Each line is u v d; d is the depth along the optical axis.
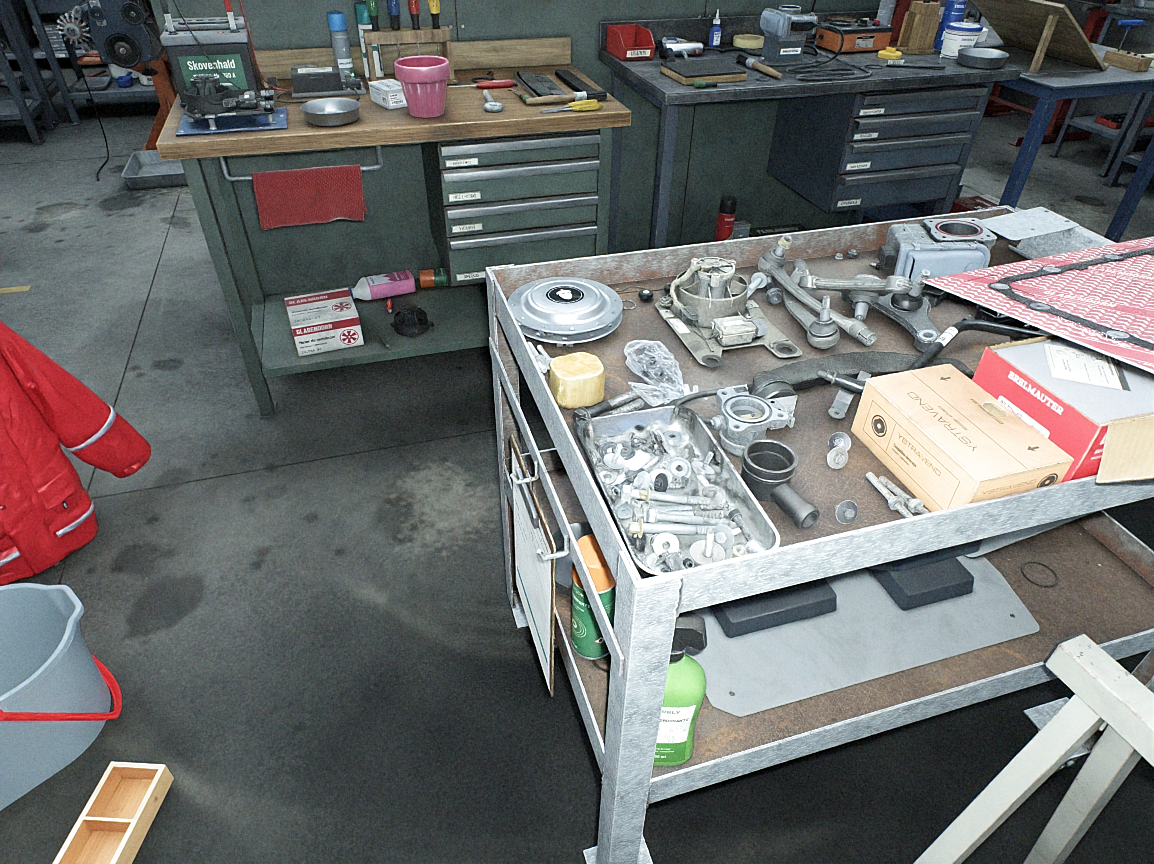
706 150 2.810
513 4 2.322
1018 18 2.556
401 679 1.603
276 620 1.721
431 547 1.907
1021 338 1.047
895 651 1.089
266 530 1.947
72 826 1.356
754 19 2.552
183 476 2.108
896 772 1.457
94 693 1.472
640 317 1.107
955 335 1.025
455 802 1.398
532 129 1.979
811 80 2.148
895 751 1.491
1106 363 0.826
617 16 2.432
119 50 3.419
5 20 4.244
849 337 1.069
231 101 1.800
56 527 1.796
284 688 1.582
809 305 1.092
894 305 1.096
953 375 0.856
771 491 0.778
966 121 2.437
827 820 1.382
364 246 2.645
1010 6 2.517
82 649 1.439
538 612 1.068
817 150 2.509
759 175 2.941
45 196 3.752
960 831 0.934
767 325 1.080
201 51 1.915
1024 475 0.730
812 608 1.127
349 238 2.612
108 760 1.454
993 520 0.750
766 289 1.184
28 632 1.525
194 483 2.086
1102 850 1.349
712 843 1.347
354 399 2.415
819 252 1.277
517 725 1.522
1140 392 0.783
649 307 1.132
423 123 1.907
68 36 3.332
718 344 1.037
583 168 2.117
